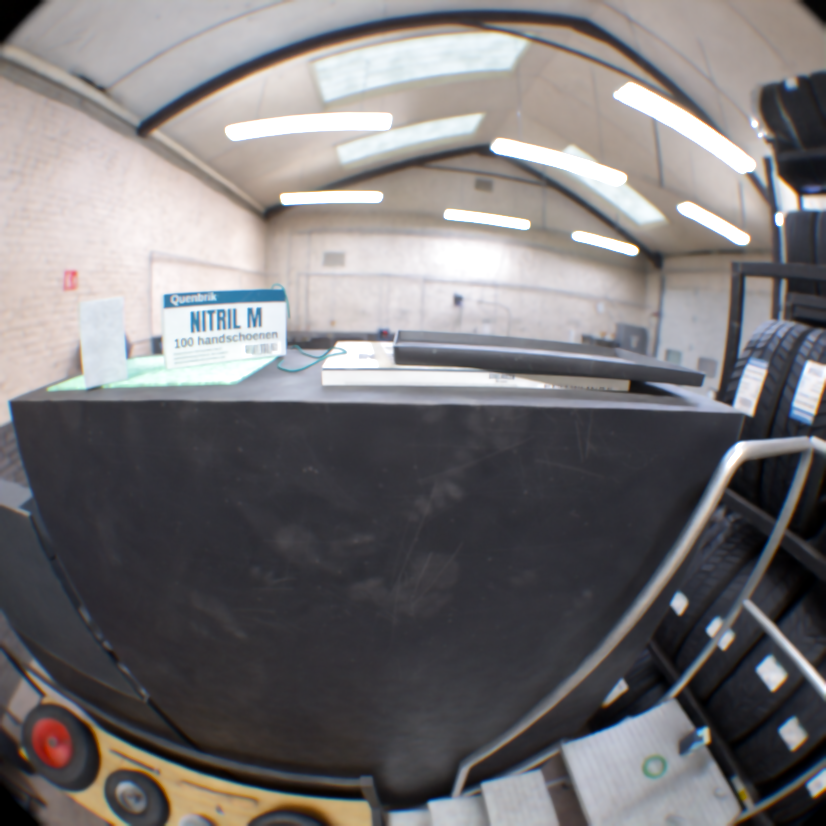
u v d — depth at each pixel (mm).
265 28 1374
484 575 424
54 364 1532
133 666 453
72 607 396
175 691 482
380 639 445
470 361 421
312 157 4326
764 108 580
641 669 1055
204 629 418
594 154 4433
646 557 462
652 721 565
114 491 337
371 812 559
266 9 1147
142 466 333
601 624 502
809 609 418
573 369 431
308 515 372
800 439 373
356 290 6635
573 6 1525
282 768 644
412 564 406
